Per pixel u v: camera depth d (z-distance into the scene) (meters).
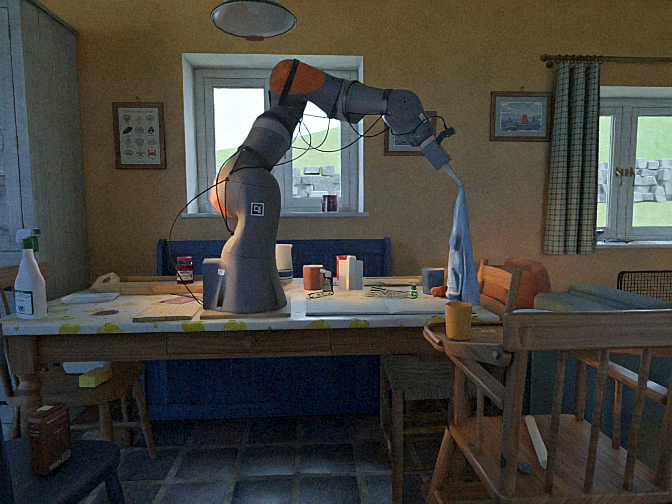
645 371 0.764
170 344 1.343
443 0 2.492
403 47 2.502
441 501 1.077
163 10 2.407
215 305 1.352
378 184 2.563
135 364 1.832
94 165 2.458
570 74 2.521
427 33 2.503
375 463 1.898
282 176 2.772
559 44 2.554
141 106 2.430
